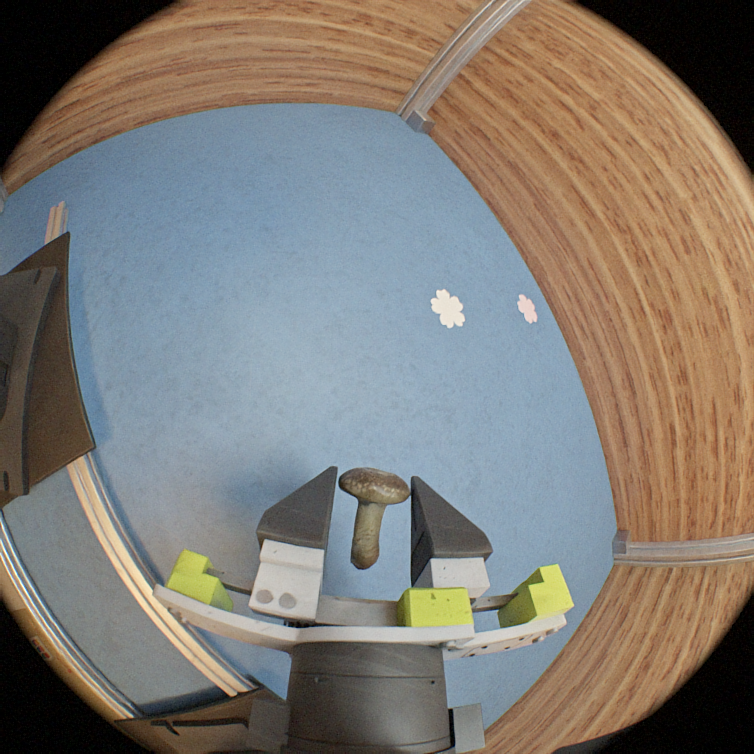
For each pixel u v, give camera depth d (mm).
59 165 129
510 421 321
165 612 123
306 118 311
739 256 117
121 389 165
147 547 147
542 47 162
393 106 398
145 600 119
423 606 75
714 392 213
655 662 125
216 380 202
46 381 114
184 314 199
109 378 162
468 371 308
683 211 171
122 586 125
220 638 147
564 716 148
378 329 271
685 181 143
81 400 130
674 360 268
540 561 301
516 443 318
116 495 146
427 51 260
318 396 234
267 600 76
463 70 288
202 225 218
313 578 88
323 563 102
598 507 391
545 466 336
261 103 284
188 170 219
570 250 354
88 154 154
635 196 224
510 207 400
